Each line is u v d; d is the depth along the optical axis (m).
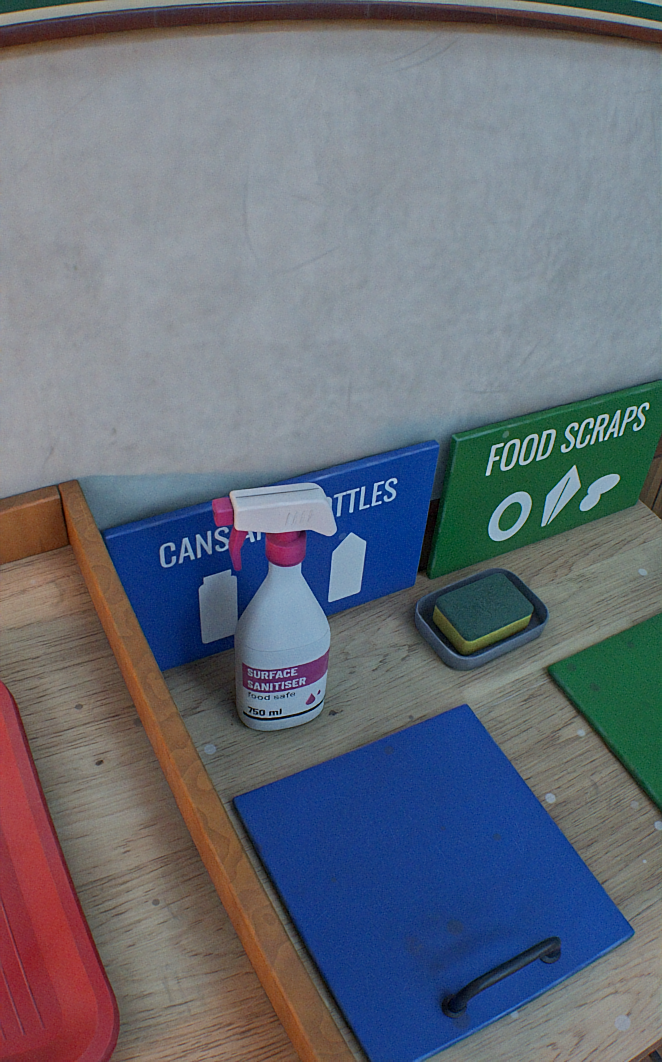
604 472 0.992
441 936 0.631
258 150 0.569
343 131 0.587
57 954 0.417
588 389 0.914
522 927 0.636
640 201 0.767
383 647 0.883
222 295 0.633
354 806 0.725
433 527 0.933
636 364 0.927
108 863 0.480
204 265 0.609
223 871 0.427
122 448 0.680
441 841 0.700
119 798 0.516
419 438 0.836
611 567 0.988
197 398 0.683
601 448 0.957
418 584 0.955
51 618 0.629
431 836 0.703
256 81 0.533
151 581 0.757
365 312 0.706
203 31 0.494
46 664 0.595
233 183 0.577
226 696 0.826
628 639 0.886
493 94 0.619
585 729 0.807
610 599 0.947
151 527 0.717
